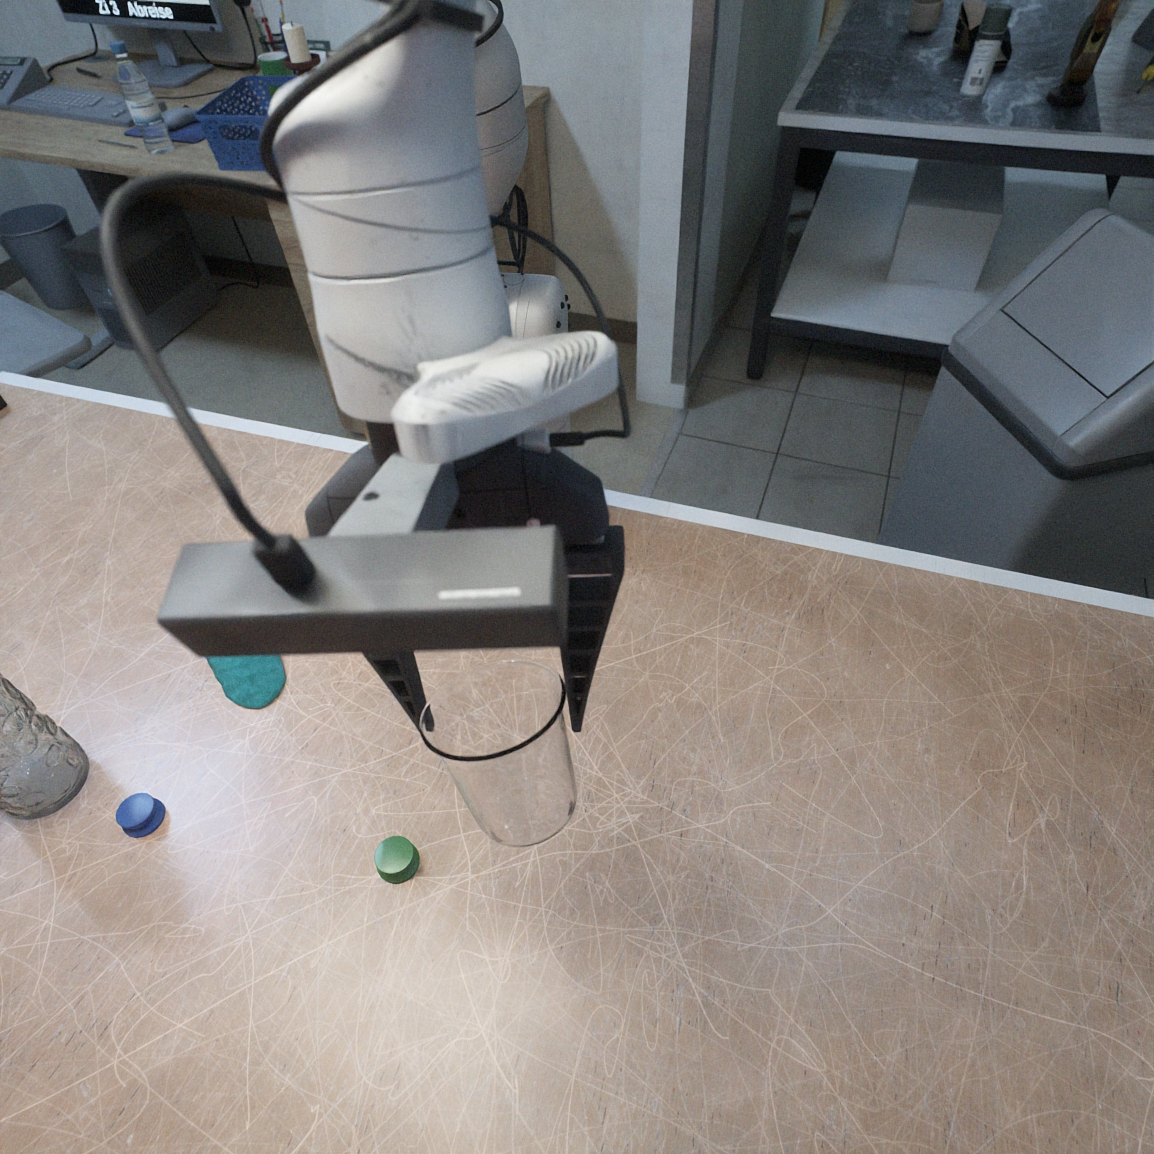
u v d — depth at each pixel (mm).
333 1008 621
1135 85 1795
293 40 1464
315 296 277
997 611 856
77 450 1121
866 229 2493
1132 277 1122
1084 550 1321
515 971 634
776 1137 553
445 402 241
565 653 385
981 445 1312
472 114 254
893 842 691
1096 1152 542
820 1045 590
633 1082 579
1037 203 2564
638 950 641
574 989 623
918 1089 569
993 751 745
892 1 2366
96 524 1014
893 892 662
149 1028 618
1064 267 1205
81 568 962
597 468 2125
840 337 2158
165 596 234
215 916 673
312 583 230
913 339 2086
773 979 622
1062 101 1727
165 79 2157
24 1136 575
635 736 774
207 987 636
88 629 896
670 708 793
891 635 841
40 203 3025
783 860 685
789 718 779
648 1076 581
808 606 873
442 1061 594
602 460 2146
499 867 692
